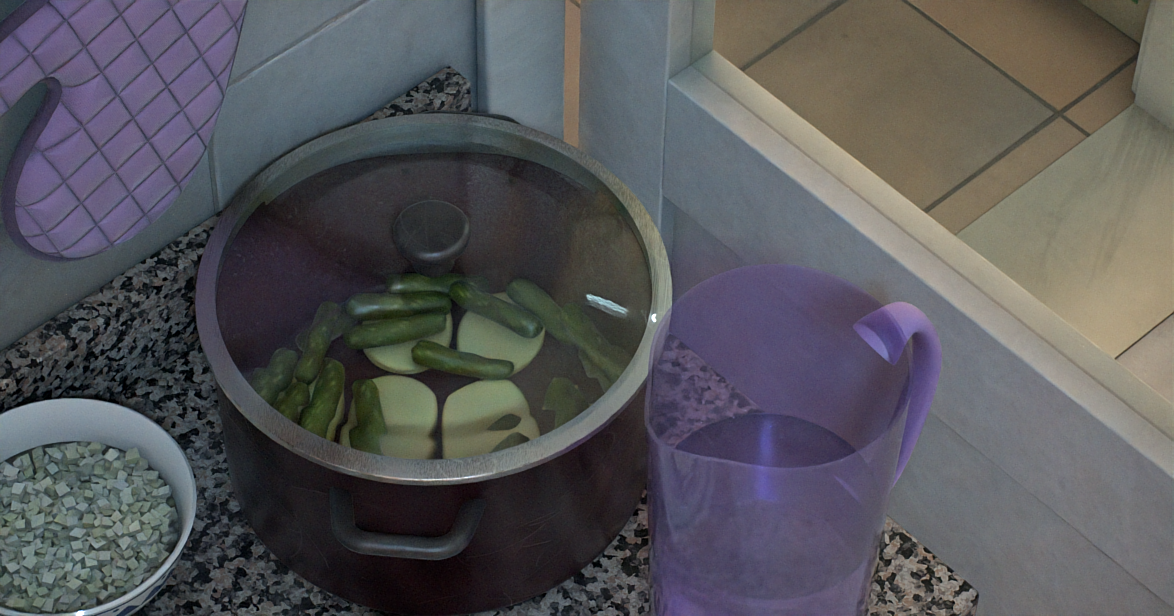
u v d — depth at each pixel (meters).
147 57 1.534
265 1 1.630
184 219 1.696
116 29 1.503
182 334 1.720
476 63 1.806
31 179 1.537
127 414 1.630
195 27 1.546
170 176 1.609
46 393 1.663
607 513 1.620
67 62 1.493
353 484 1.537
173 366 1.729
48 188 1.544
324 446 1.525
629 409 1.573
